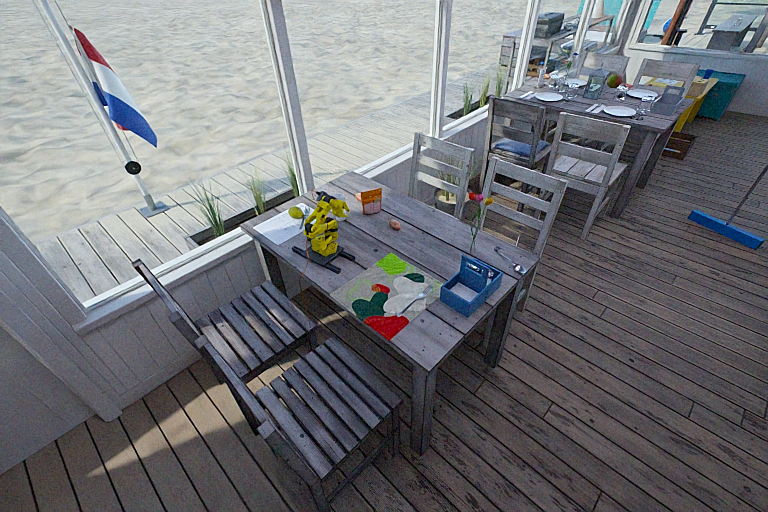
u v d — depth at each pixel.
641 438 1.759
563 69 4.268
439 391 1.957
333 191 2.068
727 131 4.266
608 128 2.364
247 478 1.673
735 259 2.667
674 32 5.090
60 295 1.527
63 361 1.607
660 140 3.144
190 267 1.870
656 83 4.197
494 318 1.843
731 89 4.272
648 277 2.554
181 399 1.970
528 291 2.233
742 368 2.024
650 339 2.173
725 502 1.568
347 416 1.397
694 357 2.078
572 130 2.518
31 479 1.712
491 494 1.599
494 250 1.640
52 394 1.727
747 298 2.393
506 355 2.113
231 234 2.072
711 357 2.083
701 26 7.735
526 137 2.796
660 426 1.800
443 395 1.940
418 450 1.695
